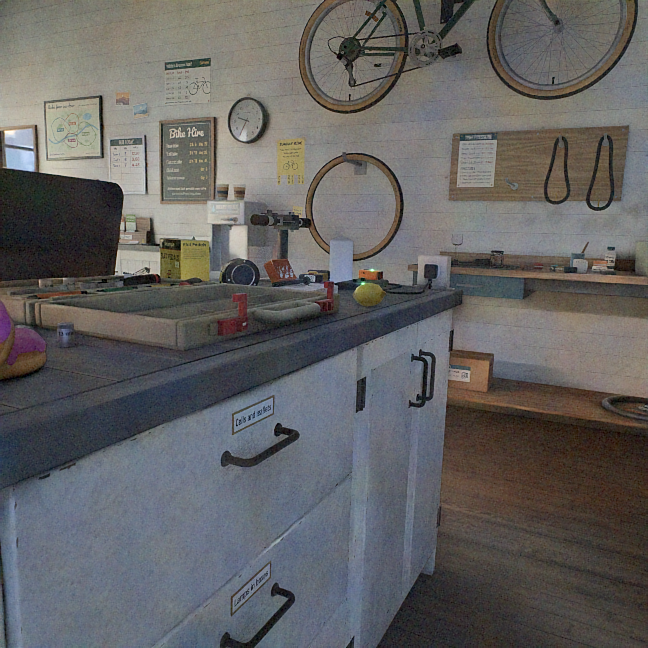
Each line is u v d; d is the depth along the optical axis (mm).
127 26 4325
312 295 1082
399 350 1229
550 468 2615
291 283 1178
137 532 562
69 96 4685
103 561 525
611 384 3140
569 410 2771
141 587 575
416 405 1319
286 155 3856
